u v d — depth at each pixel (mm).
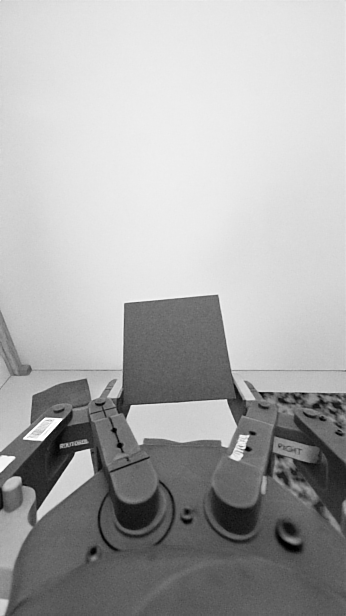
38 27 275
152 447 86
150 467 66
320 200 352
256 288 420
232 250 390
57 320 461
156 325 145
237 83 293
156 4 264
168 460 79
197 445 87
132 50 282
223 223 370
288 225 369
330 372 500
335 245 382
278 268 402
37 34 277
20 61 289
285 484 311
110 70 290
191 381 129
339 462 79
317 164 331
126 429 87
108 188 351
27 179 348
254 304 435
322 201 353
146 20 270
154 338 142
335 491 81
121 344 485
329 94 296
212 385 128
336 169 333
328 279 409
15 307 450
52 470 98
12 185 352
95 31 275
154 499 59
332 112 304
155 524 58
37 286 428
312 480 93
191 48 280
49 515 62
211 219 368
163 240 385
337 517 80
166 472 75
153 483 61
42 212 369
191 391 127
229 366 131
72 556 53
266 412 105
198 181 344
